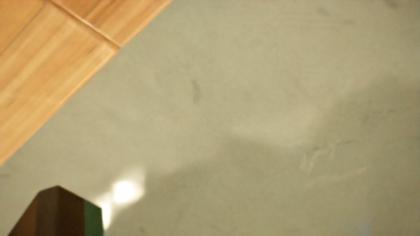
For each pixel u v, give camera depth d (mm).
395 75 1474
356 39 1427
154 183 1719
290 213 1749
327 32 1423
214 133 1608
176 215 1783
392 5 1373
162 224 1807
